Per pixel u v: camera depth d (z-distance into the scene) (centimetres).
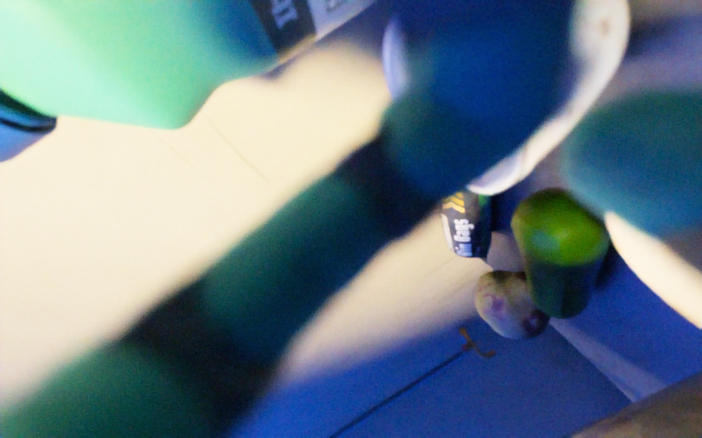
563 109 8.0
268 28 10.5
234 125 24.0
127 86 9.6
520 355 157.5
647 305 16.8
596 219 12.7
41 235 23.1
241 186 28.2
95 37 8.4
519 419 141.9
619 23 8.1
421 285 68.2
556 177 17.3
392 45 12.2
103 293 29.6
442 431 151.3
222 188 27.5
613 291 18.8
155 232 27.5
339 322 61.6
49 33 7.9
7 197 20.4
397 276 58.7
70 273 26.5
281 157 28.0
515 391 149.0
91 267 27.0
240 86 22.2
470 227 25.4
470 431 146.7
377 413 165.6
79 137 19.9
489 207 24.5
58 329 30.2
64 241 24.3
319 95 25.5
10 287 24.9
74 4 7.8
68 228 23.7
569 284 17.0
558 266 15.1
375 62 25.7
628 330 19.8
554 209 13.4
